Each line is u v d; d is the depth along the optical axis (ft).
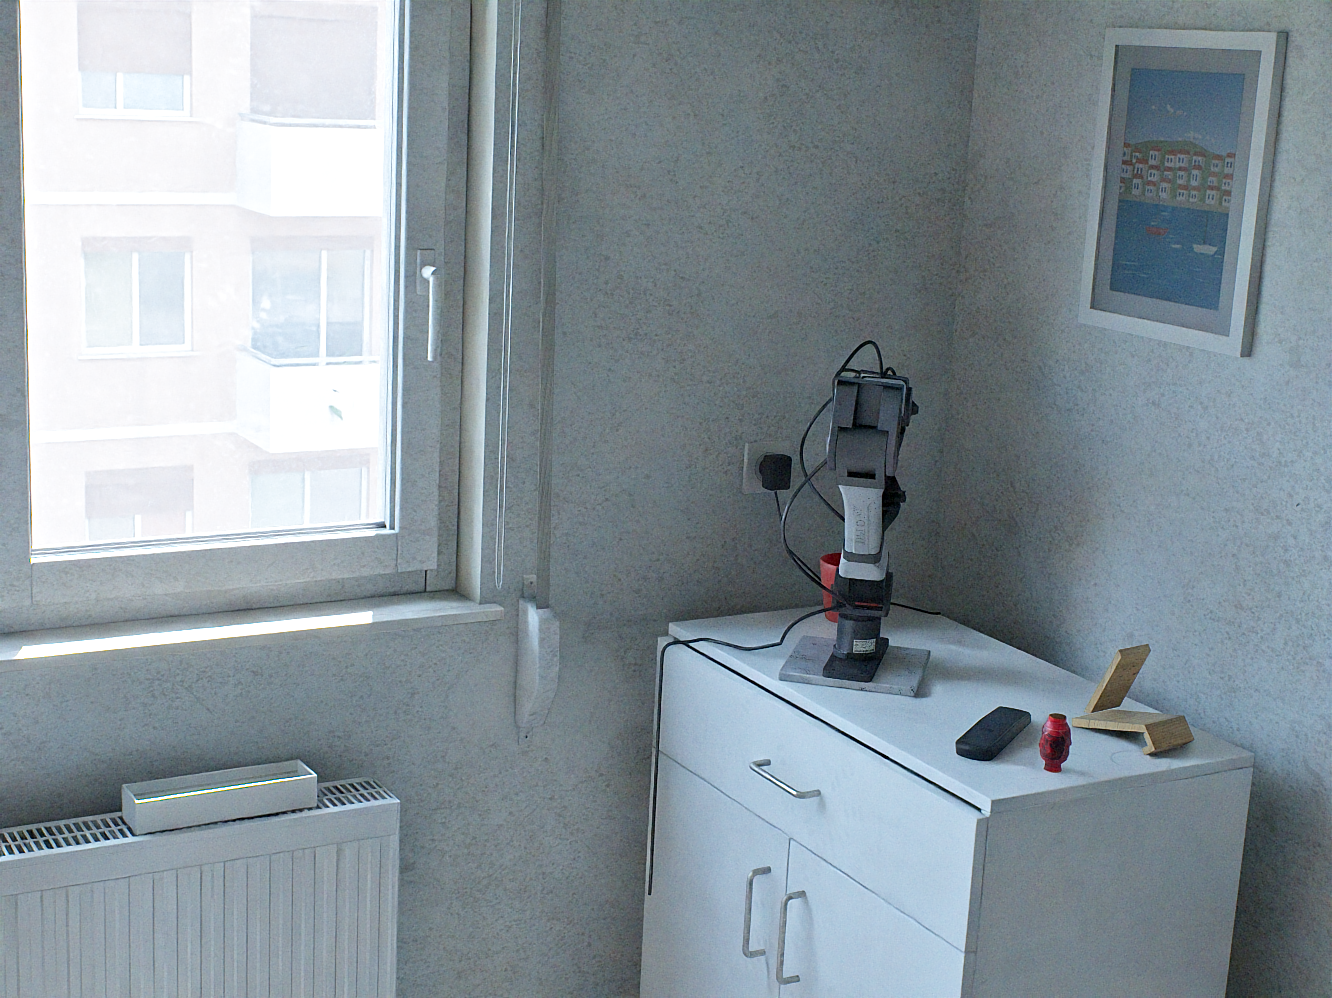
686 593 10.599
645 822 10.799
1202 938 8.793
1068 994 8.457
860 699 9.150
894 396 8.897
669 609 10.569
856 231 10.617
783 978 9.185
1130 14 9.700
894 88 10.533
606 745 10.565
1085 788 8.235
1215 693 9.517
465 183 9.769
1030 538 10.626
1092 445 10.151
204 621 9.492
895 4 10.420
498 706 10.191
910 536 11.254
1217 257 9.248
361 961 9.614
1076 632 10.356
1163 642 9.801
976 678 9.544
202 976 9.220
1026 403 10.578
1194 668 9.627
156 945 9.073
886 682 9.267
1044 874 8.230
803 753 9.065
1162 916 8.635
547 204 9.618
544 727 10.353
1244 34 8.983
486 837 10.329
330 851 9.387
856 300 10.715
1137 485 9.884
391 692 9.875
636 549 10.386
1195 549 9.566
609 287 9.967
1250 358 9.176
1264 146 8.930
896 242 10.759
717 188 10.144
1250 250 9.042
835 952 8.948
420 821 10.117
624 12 9.674
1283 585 9.096
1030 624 10.675
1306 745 9.042
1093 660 10.257
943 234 10.900
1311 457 8.900
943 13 10.579
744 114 10.125
